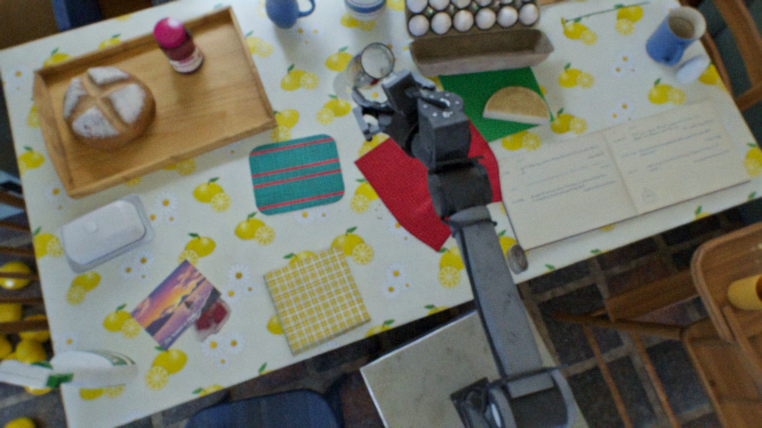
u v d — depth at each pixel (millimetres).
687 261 1827
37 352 1609
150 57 1135
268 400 1267
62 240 986
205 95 1115
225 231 1051
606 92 1141
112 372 887
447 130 643
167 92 1115
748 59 1250
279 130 1106
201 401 1688
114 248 1014
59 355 867
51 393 1686
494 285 619
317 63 1147
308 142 1098
